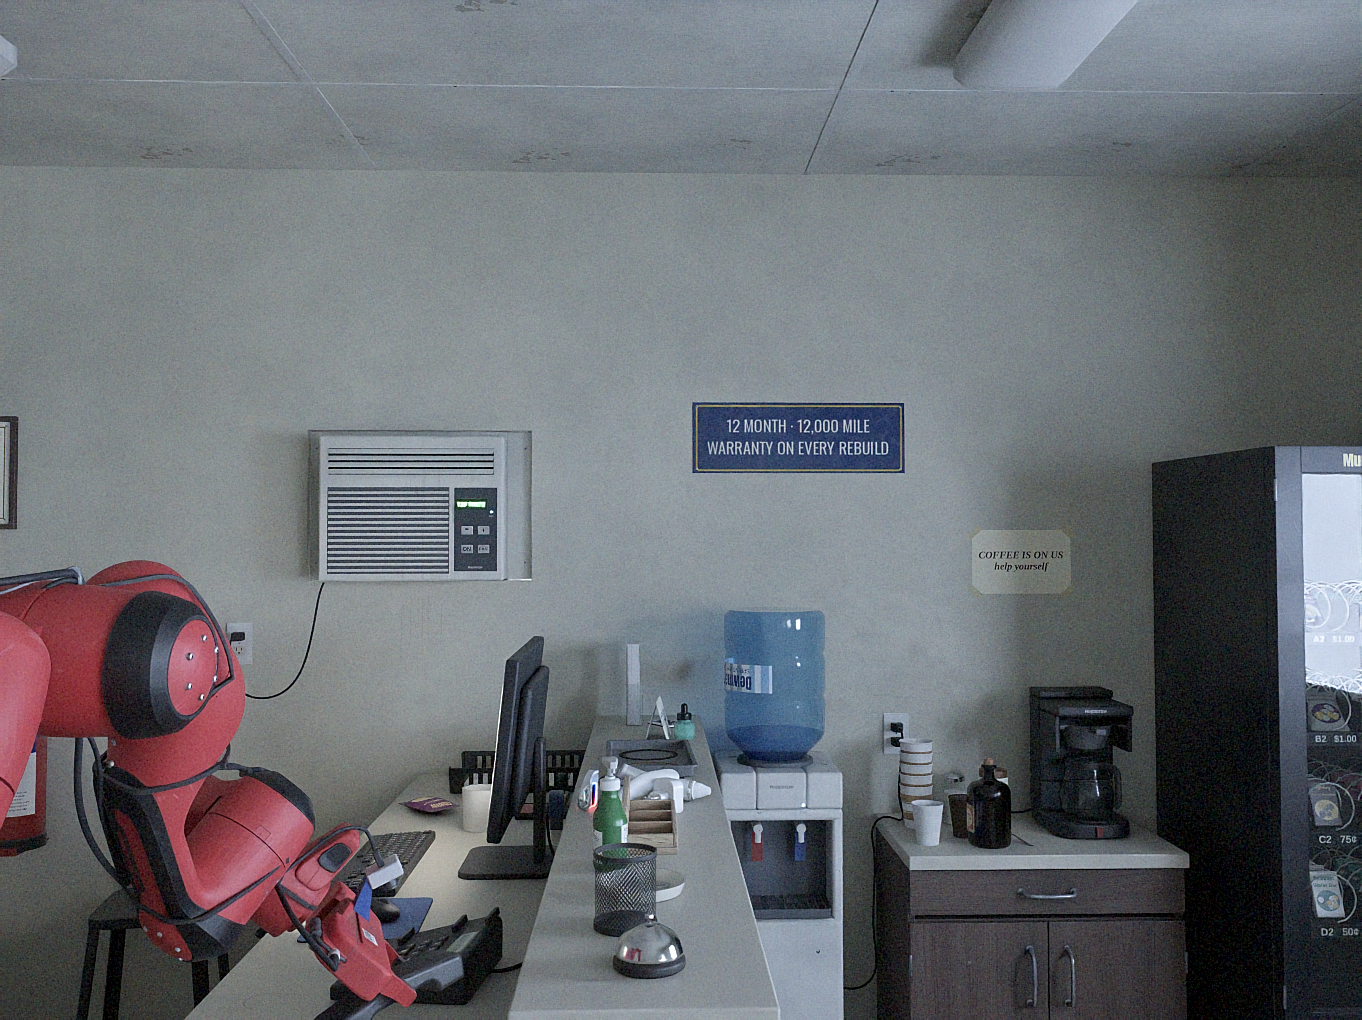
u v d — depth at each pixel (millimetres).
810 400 3546
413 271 3519
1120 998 3067
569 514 3513
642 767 2592
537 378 3522
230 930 1166
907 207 3573
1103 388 3576
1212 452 3581
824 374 3550
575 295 3533
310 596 3482
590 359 3529
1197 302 3593
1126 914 3117
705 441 3530
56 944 3430
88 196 3495
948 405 3559
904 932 3113
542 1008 1338
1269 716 2894
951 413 3559
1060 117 3088
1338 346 3603
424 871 2461
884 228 3569
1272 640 2873
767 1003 1351
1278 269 3604
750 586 3524
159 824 1062
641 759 2780
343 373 3504
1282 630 2850
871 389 3553
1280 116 3089
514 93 2913
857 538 3539
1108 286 3586
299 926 1217
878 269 3565
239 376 3494
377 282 3515
